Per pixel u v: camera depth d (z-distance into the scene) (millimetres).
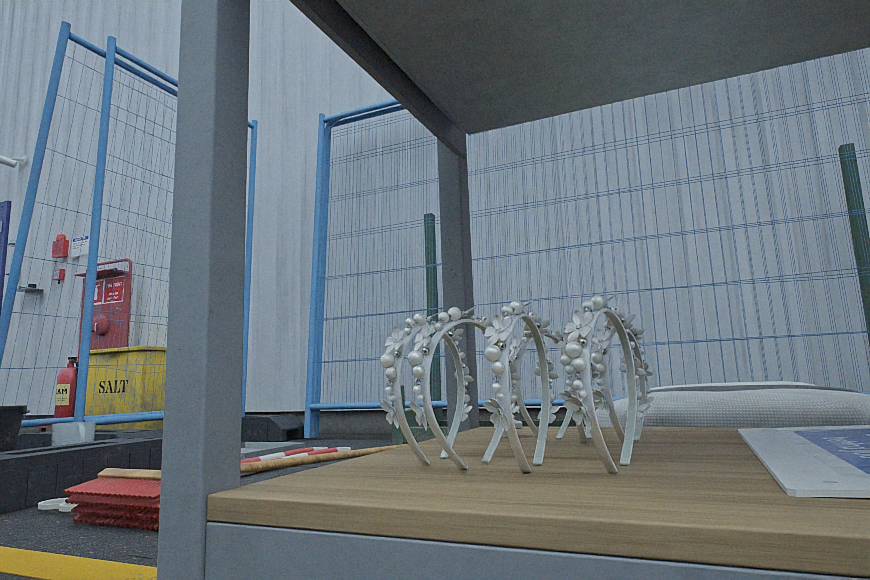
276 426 3141
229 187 445
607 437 678
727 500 320
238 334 439
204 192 428
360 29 656
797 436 569
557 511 307
